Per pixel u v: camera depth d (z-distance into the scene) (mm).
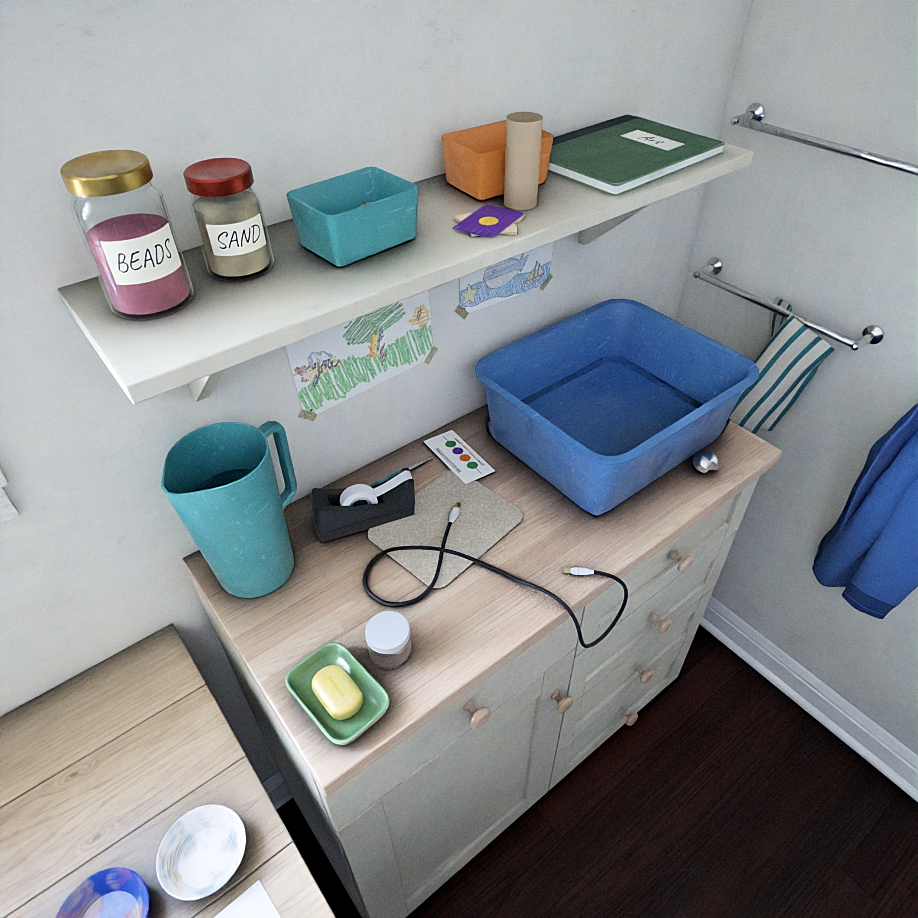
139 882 773
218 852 814
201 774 886
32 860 813
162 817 847
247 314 656
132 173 575
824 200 1166
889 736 1559
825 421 1347
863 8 1004
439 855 1270
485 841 1393
